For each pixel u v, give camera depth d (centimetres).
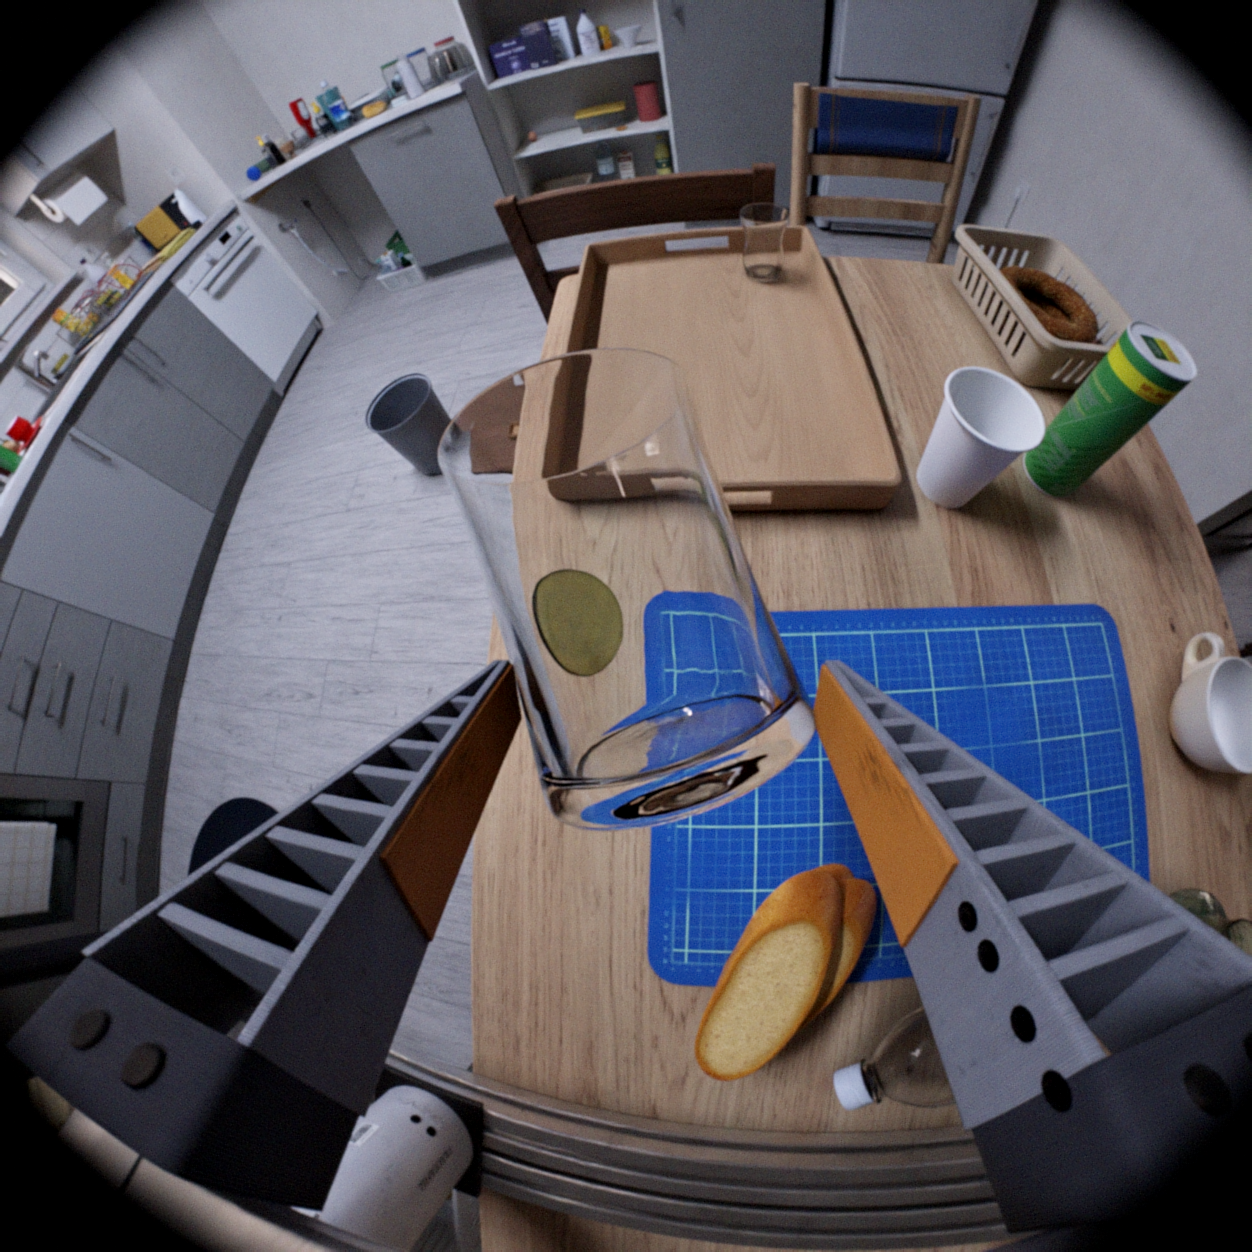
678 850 31.8
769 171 45.3
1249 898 19.4
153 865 114.6
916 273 48.5
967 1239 13.7
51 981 63.9
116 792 103.3
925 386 41.8
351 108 112.4
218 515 160.1
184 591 139.9
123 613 113.1
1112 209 74.8
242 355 155.8
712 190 49.7
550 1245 20.3
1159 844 23.8
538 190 180.6
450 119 119.2
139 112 76.4
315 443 169.7
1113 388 23.5
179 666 140.6
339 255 198.2
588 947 30.4
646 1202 19.1
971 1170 16.1
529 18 108.5
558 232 57.7
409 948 5.4
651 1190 19.9
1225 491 64.6
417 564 136.0
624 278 54.2
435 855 6.5
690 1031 27.0
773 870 30.2
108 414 100.3
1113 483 34.7
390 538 141.7
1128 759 26.6
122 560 112.3
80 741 93.2
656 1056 26.5
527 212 53.7
